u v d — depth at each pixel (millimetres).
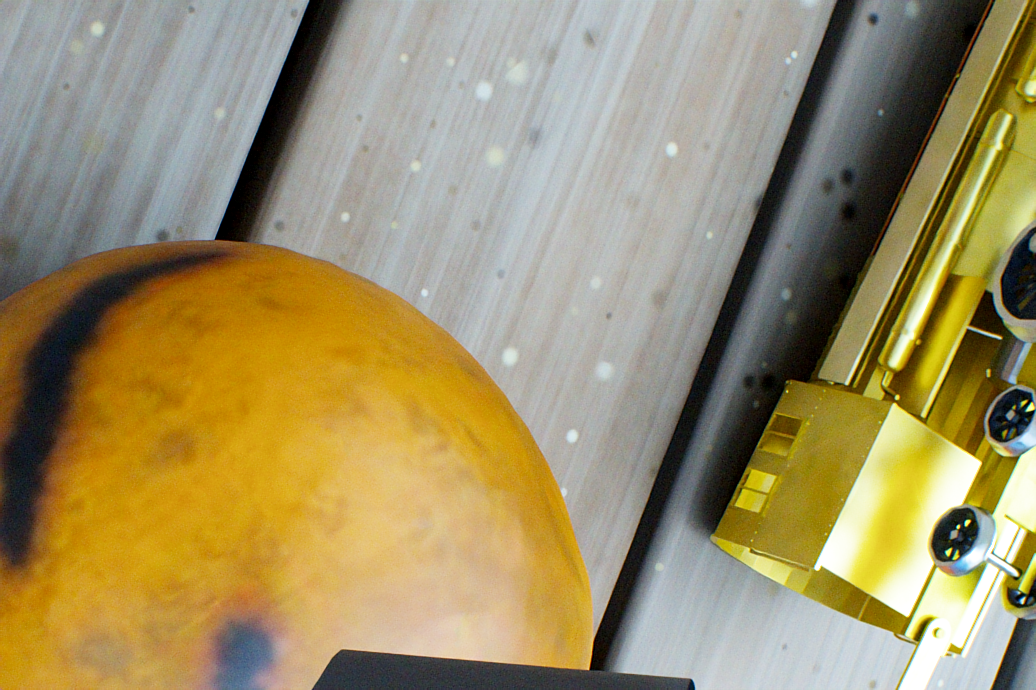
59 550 263
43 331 279
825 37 395
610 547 384
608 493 382
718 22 376
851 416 367
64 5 328
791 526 367
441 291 362
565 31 364
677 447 393
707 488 391
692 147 378
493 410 283
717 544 389
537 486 283
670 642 394
